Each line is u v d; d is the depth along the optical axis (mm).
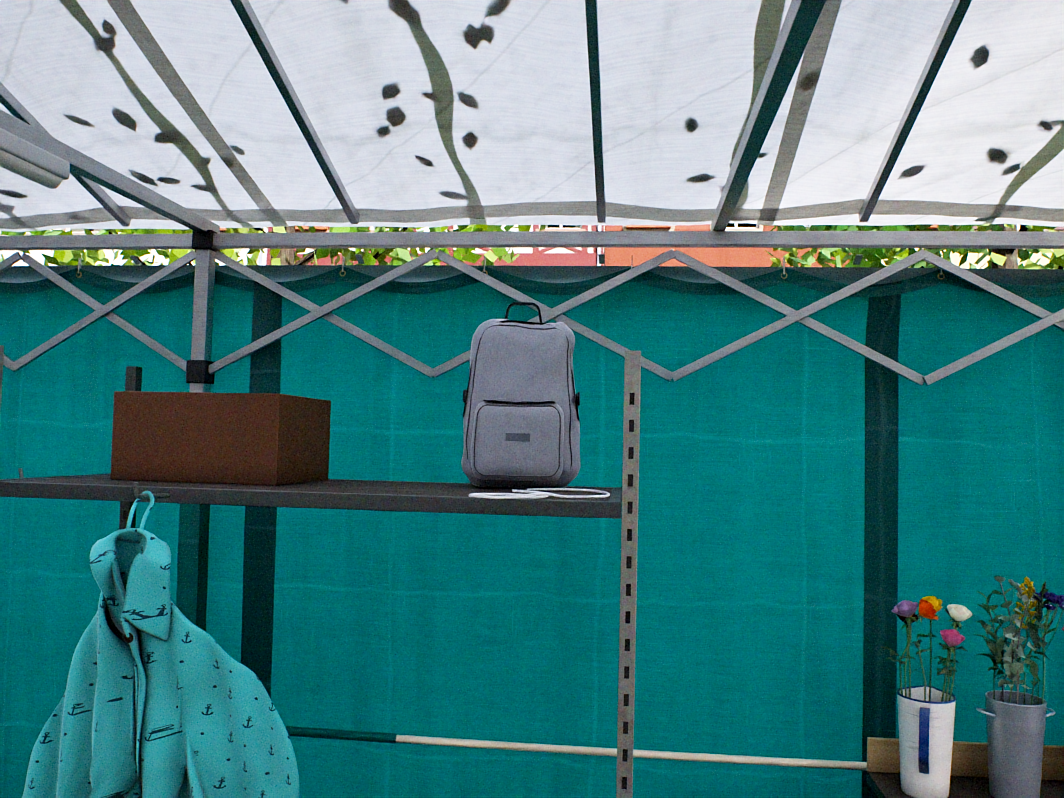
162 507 2728
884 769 2212
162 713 1570
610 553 2541
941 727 2033
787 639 2503
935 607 2117
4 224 2857
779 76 1439
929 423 2473
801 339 2540
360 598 2646
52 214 2794
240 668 1567
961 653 2421
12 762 2747
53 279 2735
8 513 2774
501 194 2545
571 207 2605
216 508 2670
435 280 2637
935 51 1890
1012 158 2235
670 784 2493
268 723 1565
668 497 2536
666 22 1883
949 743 2043
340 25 1935
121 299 2690
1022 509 2415
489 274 2621
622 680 1590
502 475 1913
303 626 2659
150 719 1558
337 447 2667
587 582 2549
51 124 2355
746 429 2526
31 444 2801
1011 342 2390
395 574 2610
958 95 2044
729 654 2499
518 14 1887
